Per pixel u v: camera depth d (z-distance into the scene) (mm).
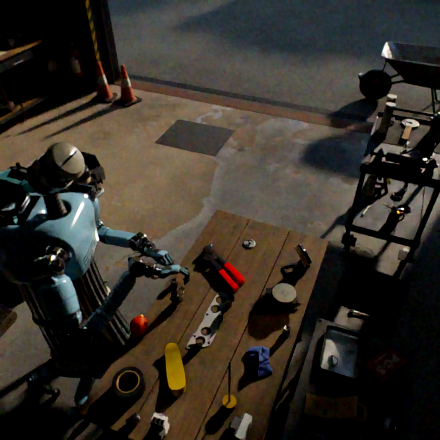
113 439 1623
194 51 6380
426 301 2760
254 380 1530
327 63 5947
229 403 1429
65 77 5512
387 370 1805
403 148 2723
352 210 2813
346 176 3845
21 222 1595
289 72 5716
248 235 2116
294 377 2369
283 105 4960
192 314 1754
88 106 4998
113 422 1422
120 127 4598
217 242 2080
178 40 6773
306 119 4679
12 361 2466
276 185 3753
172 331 1692
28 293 1791
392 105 2652
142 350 1628
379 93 4955
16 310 2745
